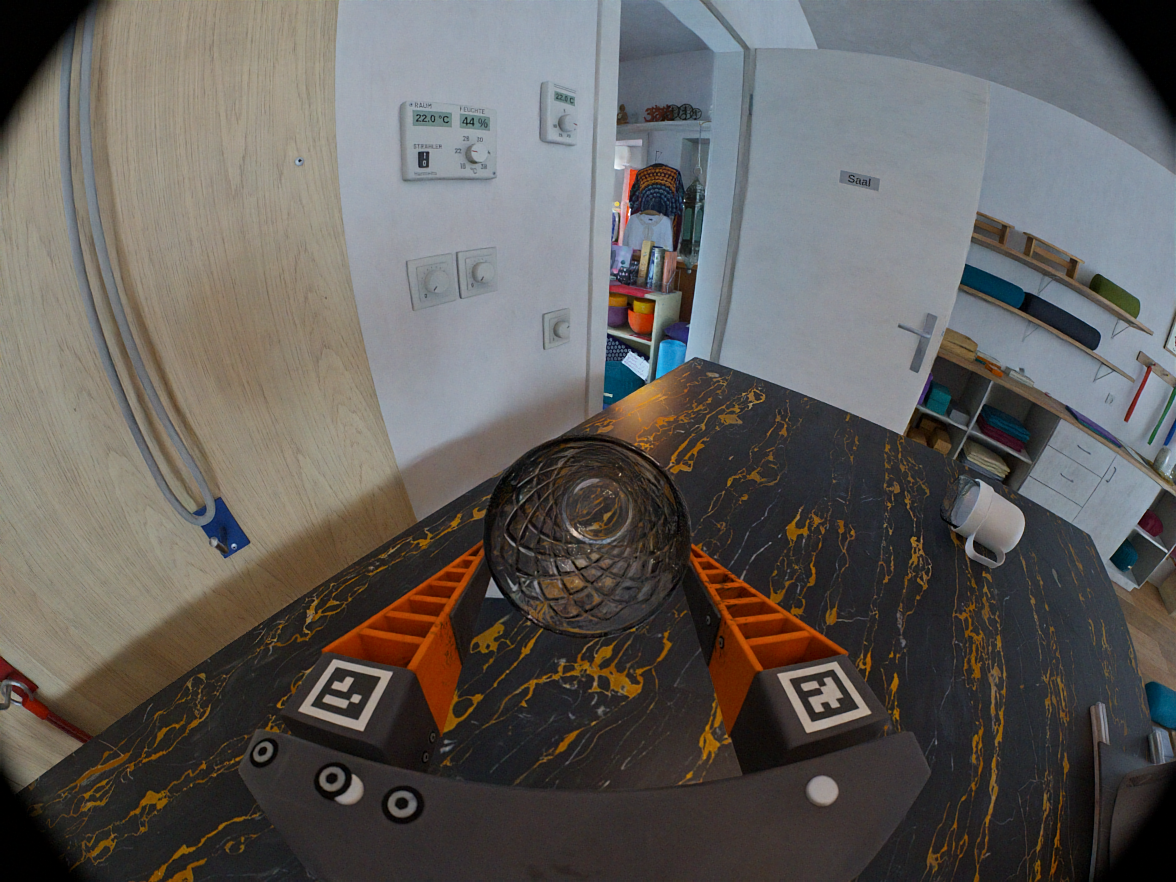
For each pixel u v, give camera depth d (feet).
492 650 1.137
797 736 0.180
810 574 1.404
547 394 2.827
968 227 2.362
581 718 0.961
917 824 0.507
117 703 0.653
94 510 0.634
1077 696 0.549
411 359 1.819
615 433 2.275
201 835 0.349
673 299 6.550
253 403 1.166
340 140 1.024
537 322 2.438
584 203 2.271
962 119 1.760
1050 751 0.450
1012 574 1.223
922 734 0.753
